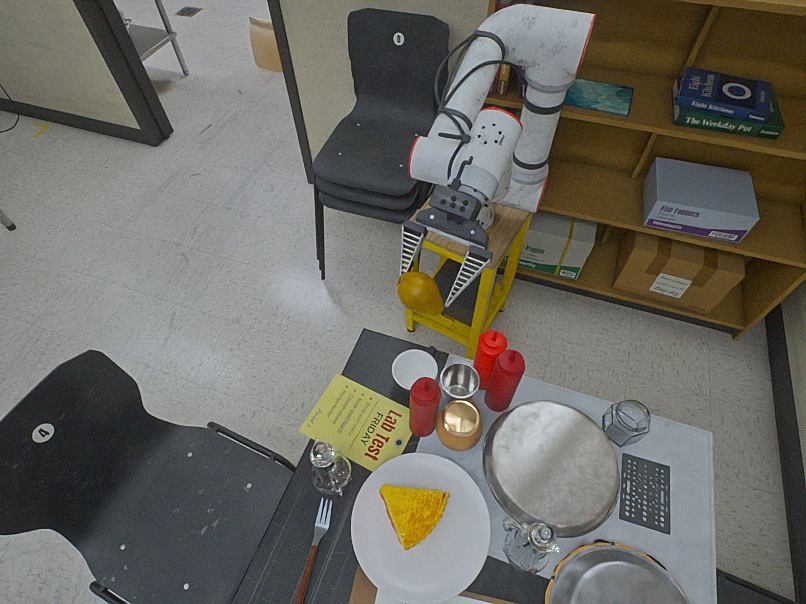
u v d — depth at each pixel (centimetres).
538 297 207.1
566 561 80.0
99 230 236.6
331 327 199.7
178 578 106.6
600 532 84.0
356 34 171.5
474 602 77.8
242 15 378.0
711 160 170.0
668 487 88.0
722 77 140.1
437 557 81.3
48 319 204.7
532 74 104.3
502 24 98.6
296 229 234.5
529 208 134.2
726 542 149.0
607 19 147.3
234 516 114.4
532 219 190.5
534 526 71.8
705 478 89.2
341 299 208.4
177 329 200.5
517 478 85.1
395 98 183.2
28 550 151.2
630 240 189.9
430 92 176.6
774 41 137.2
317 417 97.6
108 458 113.3
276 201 247.0
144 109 261.5
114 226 238.1
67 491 105.7
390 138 180.0
